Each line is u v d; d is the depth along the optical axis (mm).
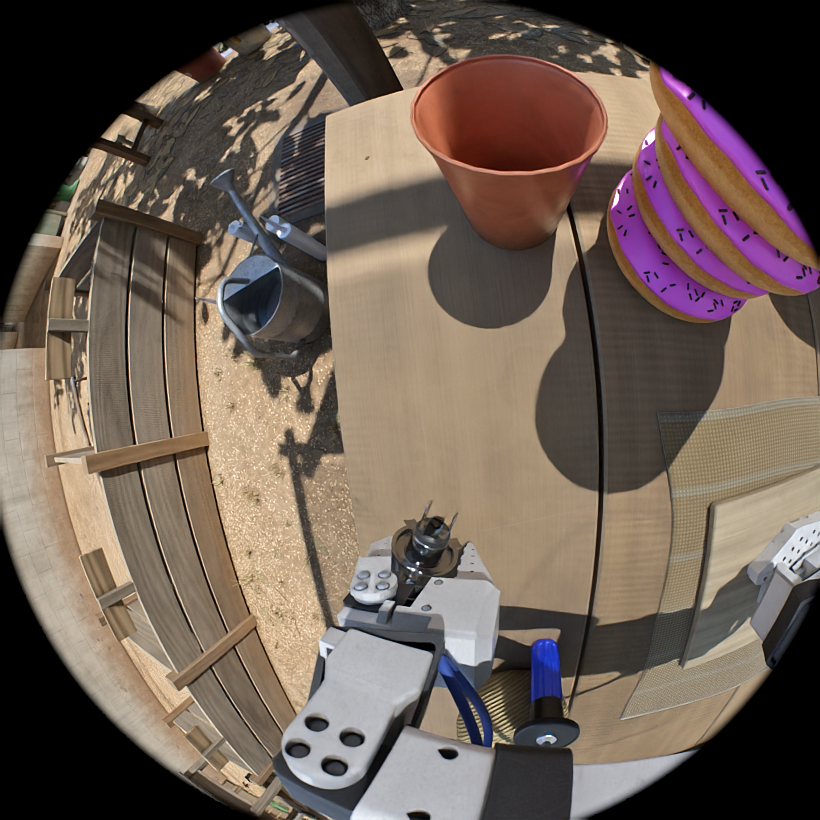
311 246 870
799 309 123
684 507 169
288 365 1059
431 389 206
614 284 168
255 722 1072
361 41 306
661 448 172
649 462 175
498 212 127
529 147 139
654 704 181
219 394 1165
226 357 1135
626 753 193
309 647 1223
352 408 222
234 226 811
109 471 768
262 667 1259
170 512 997
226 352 1133
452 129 121
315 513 1101
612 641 191
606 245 166
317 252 912
